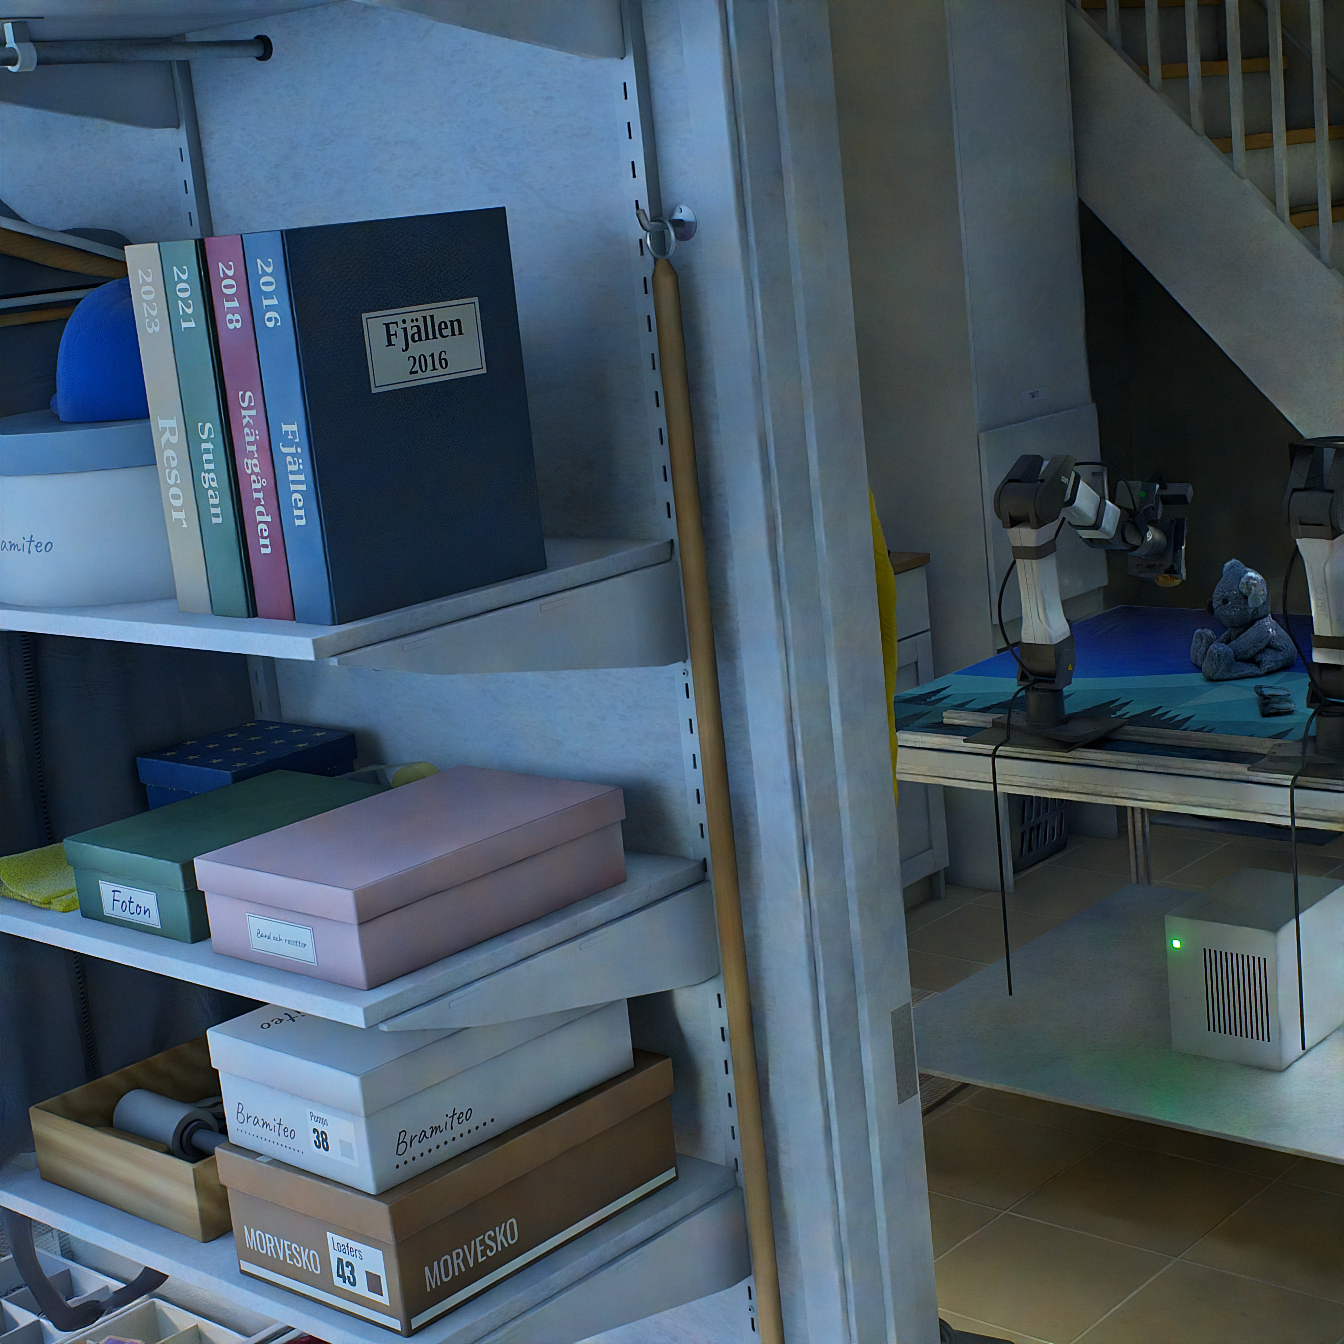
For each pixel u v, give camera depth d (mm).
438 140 2064
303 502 1704
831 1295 2040
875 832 2018
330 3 2088
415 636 1741
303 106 2178
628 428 1985
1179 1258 3674
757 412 1870
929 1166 4102
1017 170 5360
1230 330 5418
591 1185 1978
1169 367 6620
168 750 2285
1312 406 5320
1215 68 5838
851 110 5341
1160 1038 3983
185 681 2350
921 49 5173
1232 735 3566
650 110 1883
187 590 1838
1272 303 5330
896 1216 2062
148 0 1892
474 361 1795
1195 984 3863
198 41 2073
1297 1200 3827
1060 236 5514
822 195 1904
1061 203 5507
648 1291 1992
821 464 1909
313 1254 1889
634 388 1970
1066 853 5819
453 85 2035
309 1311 1891
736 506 1905
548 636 1847
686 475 1901
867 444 5530
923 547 5486
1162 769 3474
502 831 1866
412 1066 1828
